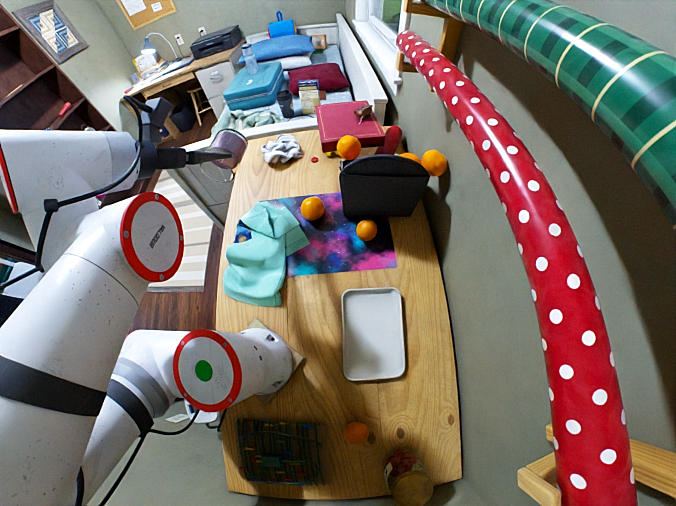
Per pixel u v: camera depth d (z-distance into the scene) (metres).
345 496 0.301
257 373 0.280
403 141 0.696
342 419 0.382
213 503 0.255
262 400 0.390
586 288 0.095
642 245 0.085
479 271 0.354
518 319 0.245
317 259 0.528
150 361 0.225
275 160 0.634
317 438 0.341
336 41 1.706
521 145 0.149
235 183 0.638
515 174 0.146
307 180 0.627
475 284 0.368
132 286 0.120
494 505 0.196
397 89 0.622
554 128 0.153
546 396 0.170
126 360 0.201
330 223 0.565
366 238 0.510
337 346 0.449
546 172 0.180
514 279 0.258
